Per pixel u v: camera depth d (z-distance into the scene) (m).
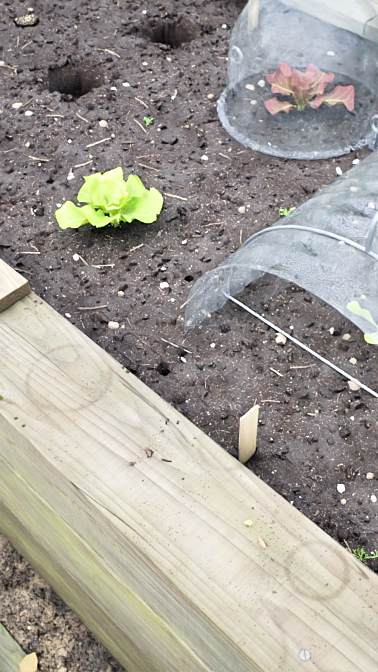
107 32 1.465
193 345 0.950
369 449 0.849
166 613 0.855
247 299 0.999
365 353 0.931
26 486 1.015
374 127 1.189
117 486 0.741
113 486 0.741
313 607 0.661
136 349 0.945
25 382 0.826
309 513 0.796
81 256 1.061
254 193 1.141
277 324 0.968
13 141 1.241
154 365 0.924
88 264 1.039
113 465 0.757
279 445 0.852
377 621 0.652
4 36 1.460
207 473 0.749
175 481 0.744
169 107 1.293
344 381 0.907
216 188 1.152
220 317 0.978
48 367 0.839
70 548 1.028
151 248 1.067
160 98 1.311
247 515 0.719
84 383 0.824
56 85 1.385
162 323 0.976
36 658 1.249
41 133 1.251
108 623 1.125
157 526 0.713
